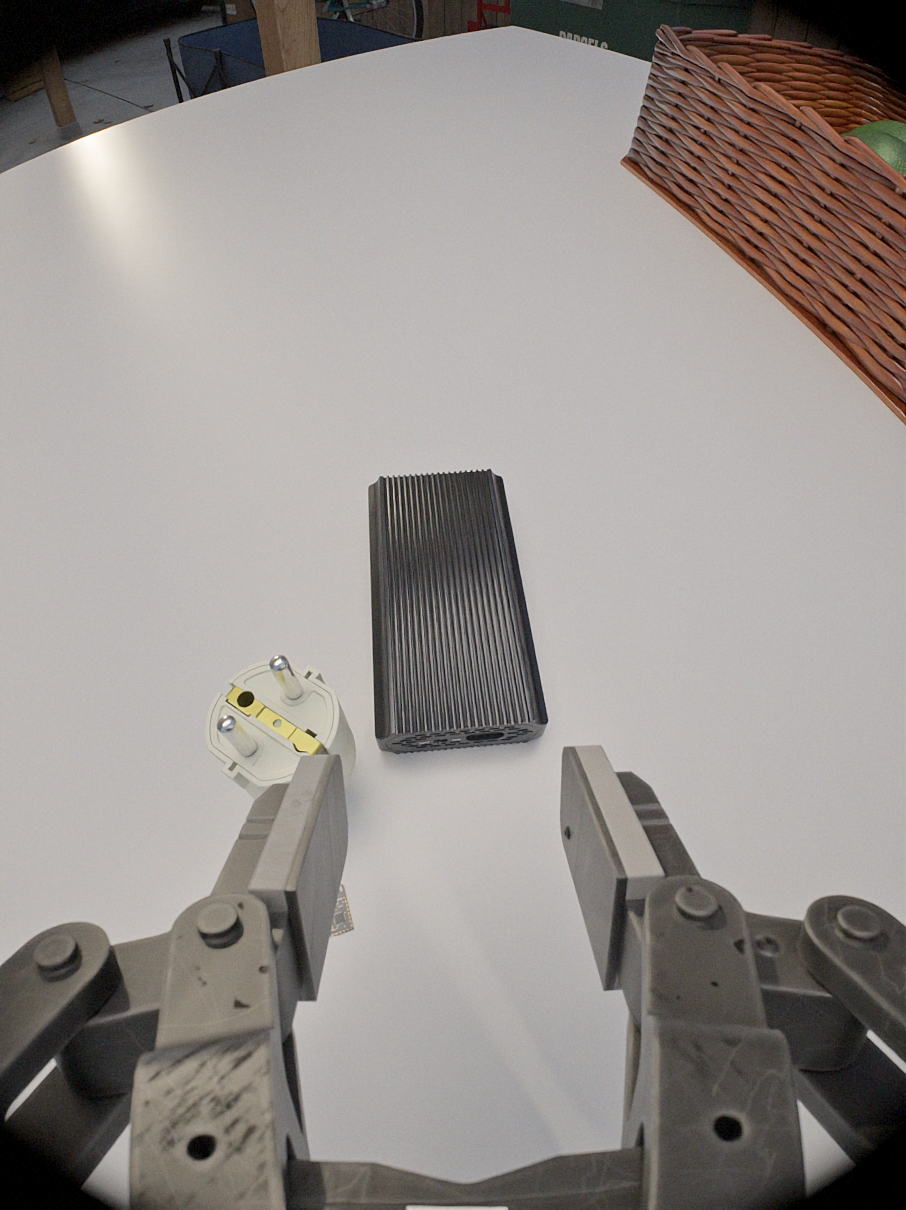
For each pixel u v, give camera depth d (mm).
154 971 68
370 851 196
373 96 578
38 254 411
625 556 259
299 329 346
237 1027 56
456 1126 155
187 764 210
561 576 253
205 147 510
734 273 385
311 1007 171
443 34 3114
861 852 193
